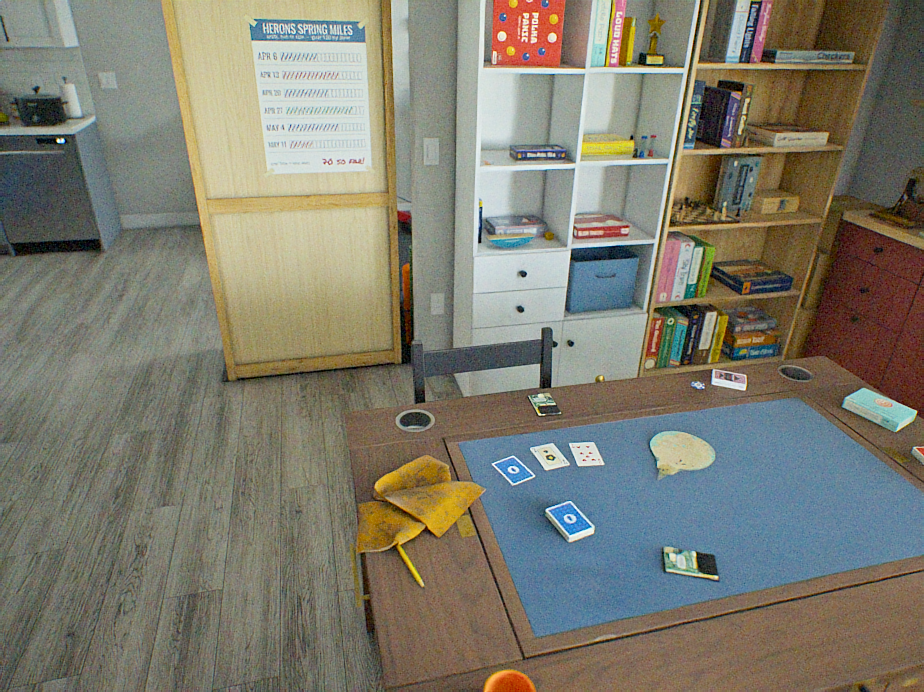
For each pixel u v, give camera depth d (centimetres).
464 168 269.1
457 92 268.2
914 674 104.9
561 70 242.9
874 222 284.4
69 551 219.3
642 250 300.4
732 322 332.8
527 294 282.5
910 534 130.2
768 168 324.4
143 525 231.1
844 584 118.2
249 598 203.8
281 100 268.0
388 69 271.2
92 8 460.1
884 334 287.2
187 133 263.3
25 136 434.7
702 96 263.2
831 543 127.4
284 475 257.7
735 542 127.0
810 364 193.8
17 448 268.9
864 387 182.4
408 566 118.9
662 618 110.5
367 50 267.5
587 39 240.9
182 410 297.1
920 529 131.6
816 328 325.9
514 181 293.0
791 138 282.9
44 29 433.1
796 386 181.9
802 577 119.4
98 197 478.5
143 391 310.8
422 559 121.0
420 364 177.7
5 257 467.4
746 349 333.8
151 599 202.5
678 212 304.3
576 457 149.9
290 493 248.3
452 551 123.0
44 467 258.4
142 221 534.0
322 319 318.9
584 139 277.3
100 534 226.6
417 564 119.9
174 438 277.8
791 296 329.6
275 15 253.4
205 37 250.9
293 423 290.1
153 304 401.0
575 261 317.1
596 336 302.8
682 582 117.7
